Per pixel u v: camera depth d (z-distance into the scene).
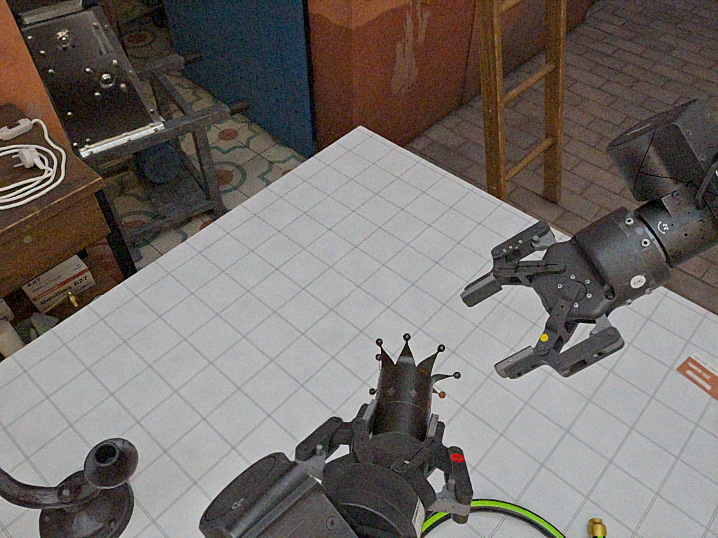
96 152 1.803
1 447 0.863
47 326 1.379
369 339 0.987
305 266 1.093
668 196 0.482
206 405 0.907
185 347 0.977
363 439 0.466
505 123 2.637
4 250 1.025
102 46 1.638
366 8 1.915
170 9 2.600
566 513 0.801
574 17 3.125
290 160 2.461
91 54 1.635
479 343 0.981
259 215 1.182
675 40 3.111
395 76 2.226
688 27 3.204
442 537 0.781
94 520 0.778
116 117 1.791
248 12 2.188
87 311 1.025
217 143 2.537
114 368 0.950
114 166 2.317
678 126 0.447
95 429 0.881
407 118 2.439
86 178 1.081
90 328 1.002
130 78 1.739
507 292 1.052
